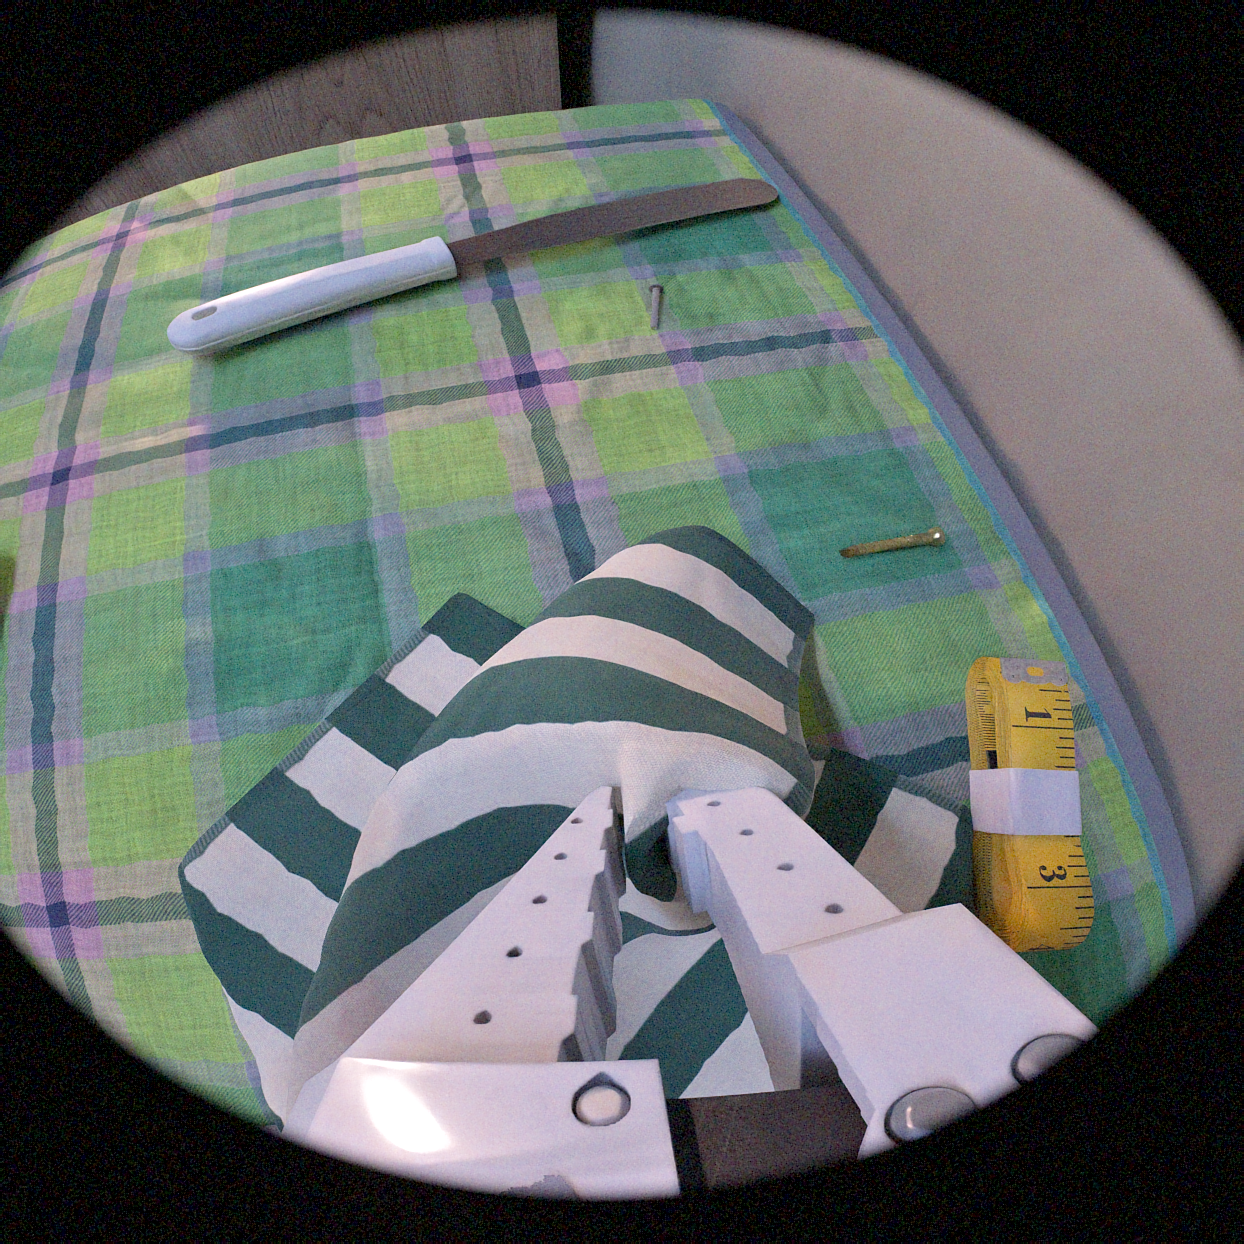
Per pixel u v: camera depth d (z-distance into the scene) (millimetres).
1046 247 176
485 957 65
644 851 93
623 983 152
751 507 213
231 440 224
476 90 561
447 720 140
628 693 115
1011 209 182
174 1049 147
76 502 216
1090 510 196
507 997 58
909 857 154
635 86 475
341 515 212
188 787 178
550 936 67
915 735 183
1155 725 187
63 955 156
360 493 216
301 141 572
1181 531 163
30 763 179
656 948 157
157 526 212
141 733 184
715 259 261
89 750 181
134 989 154
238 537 210
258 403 232
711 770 97
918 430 225
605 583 166
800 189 286
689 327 244
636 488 216
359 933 130
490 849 139
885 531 209
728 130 305
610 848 92
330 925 133
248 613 199
